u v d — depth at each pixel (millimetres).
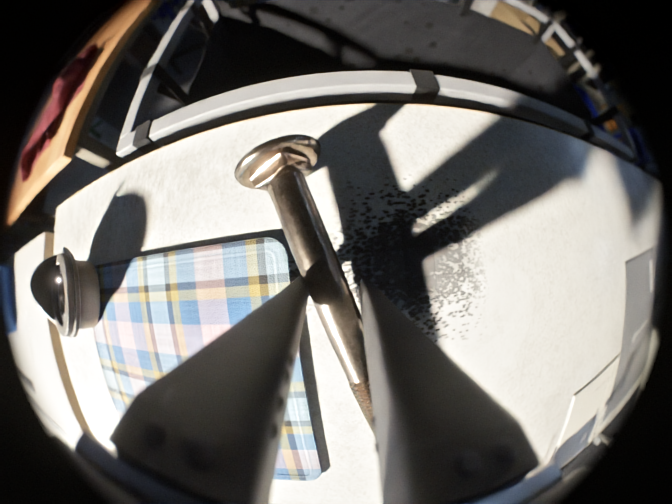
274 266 108
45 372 108
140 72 563
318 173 115
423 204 112
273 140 74
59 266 85
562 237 109
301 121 117
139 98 147
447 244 110
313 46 403
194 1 166
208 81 274
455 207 112
